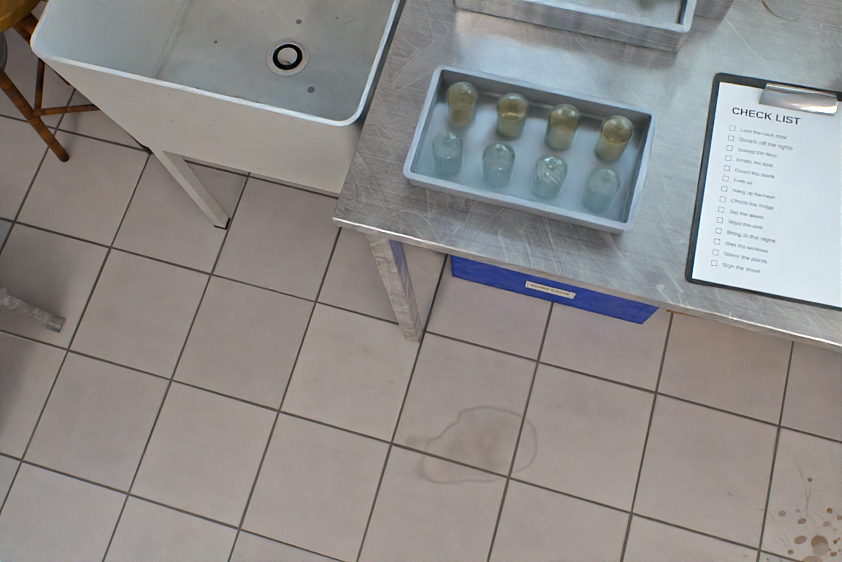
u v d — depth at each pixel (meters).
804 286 0.933
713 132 0.998
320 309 1.906
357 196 1.009
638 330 1.842
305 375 1.861
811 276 0.936
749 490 1.723
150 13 1.425
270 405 1.846
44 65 1.954
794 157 0.981
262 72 1.475
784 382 1.786
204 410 1.852
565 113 0.978
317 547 1.745
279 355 1.879
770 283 0.937
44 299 1.960
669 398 1.791
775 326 0.926
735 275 0.942
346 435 1.814
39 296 1.963
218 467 1.811
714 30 1.046
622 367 1.819
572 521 1.727
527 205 0.948
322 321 1.897
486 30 1.068
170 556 1.760
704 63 1.033
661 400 1.791
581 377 1.818
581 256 0.966
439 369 1.845
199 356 1.891
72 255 1.990
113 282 1.961
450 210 0.995
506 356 1.844
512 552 1.716
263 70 1.477
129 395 1.874
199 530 1.773
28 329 1.939
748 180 0.977
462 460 1.781
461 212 0.993
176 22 1.514
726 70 1.028
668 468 1.747
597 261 0.963
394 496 1.767
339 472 1.790
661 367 1.814
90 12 1.265
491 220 0.988
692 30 1.048
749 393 1.783
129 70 1.405
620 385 1.807
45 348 1.922
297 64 1.475
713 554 1.690
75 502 1.809
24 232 2.018
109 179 2.046
